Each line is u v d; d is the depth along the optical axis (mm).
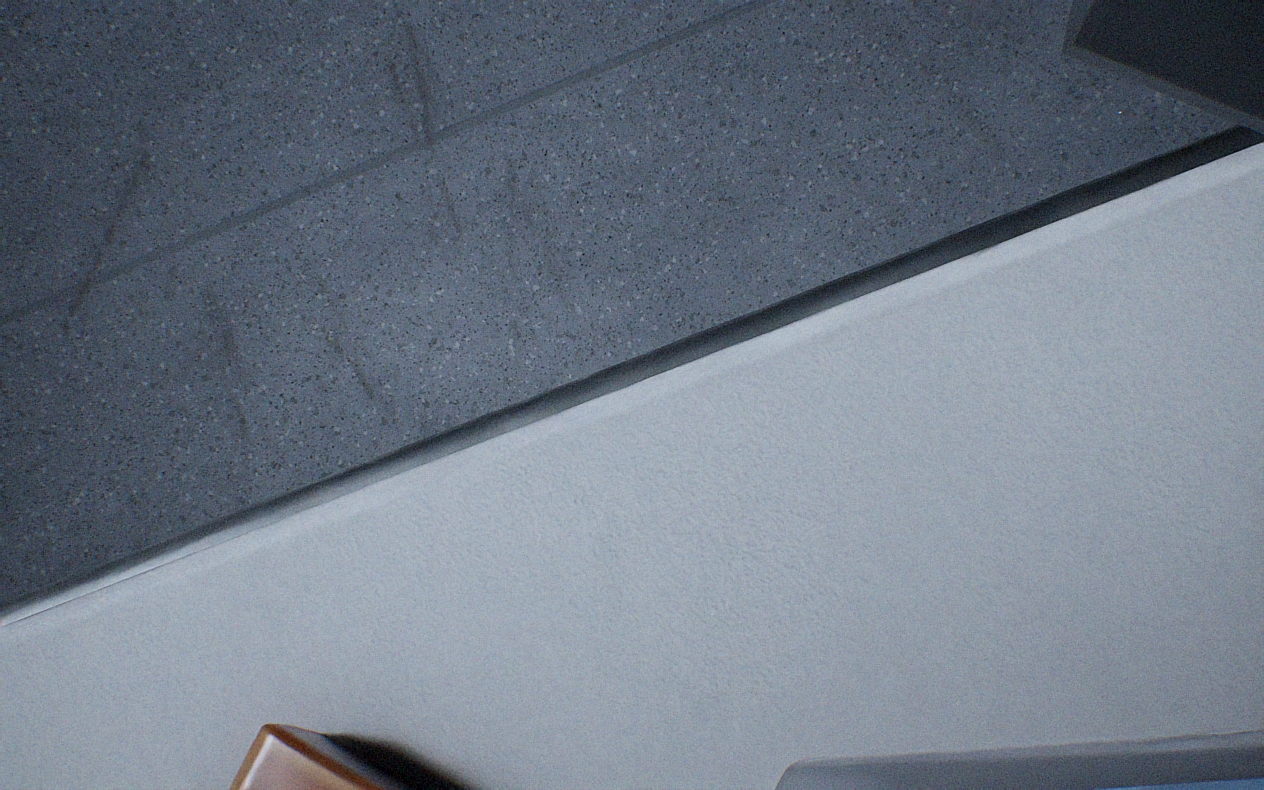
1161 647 242
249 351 1225
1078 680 244
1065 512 245
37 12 1266
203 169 1237
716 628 253
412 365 1203
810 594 251
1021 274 248
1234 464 242
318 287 1218
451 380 1198
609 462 257
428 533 262
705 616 254
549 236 1190
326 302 1216
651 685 255
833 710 250
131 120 1249
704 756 253
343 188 1218
